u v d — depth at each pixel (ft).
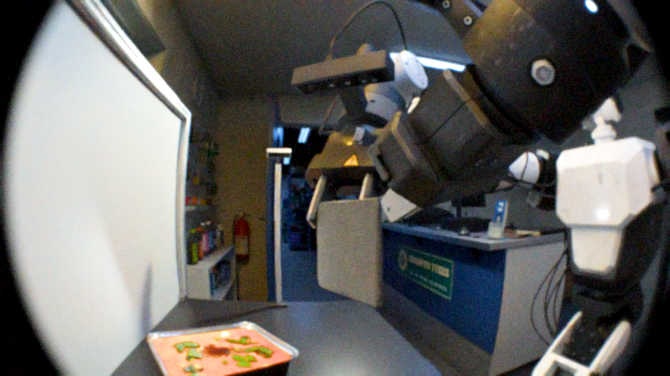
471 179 0.592
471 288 5.840
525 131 0.501
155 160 2.892
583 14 0.287
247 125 11.387
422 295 8.113
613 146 1.355
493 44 0.424
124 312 1.923
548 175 2.078
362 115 1.309
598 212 1.428
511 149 0.562
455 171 0.538
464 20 0.561
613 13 0.271
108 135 1.818
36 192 0.958
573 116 0.398
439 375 1.970
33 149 0.915
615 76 0.321
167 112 3.151
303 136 19.815
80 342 1.160
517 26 0.379
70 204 1.321
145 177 2.630
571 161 1.707
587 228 1.546
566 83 0.363
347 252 0.993
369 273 0.887
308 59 8.648
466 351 5.616
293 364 2.224
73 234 1.337
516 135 0.493
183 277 3.615
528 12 0.356
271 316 3.369
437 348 6.882
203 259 6.710
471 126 0.488
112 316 1.699
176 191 3.675
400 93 1.495
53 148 1.114
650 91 5.982
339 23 6.652
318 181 1.361
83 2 0.996
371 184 1.146
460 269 6.346
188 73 6.943
